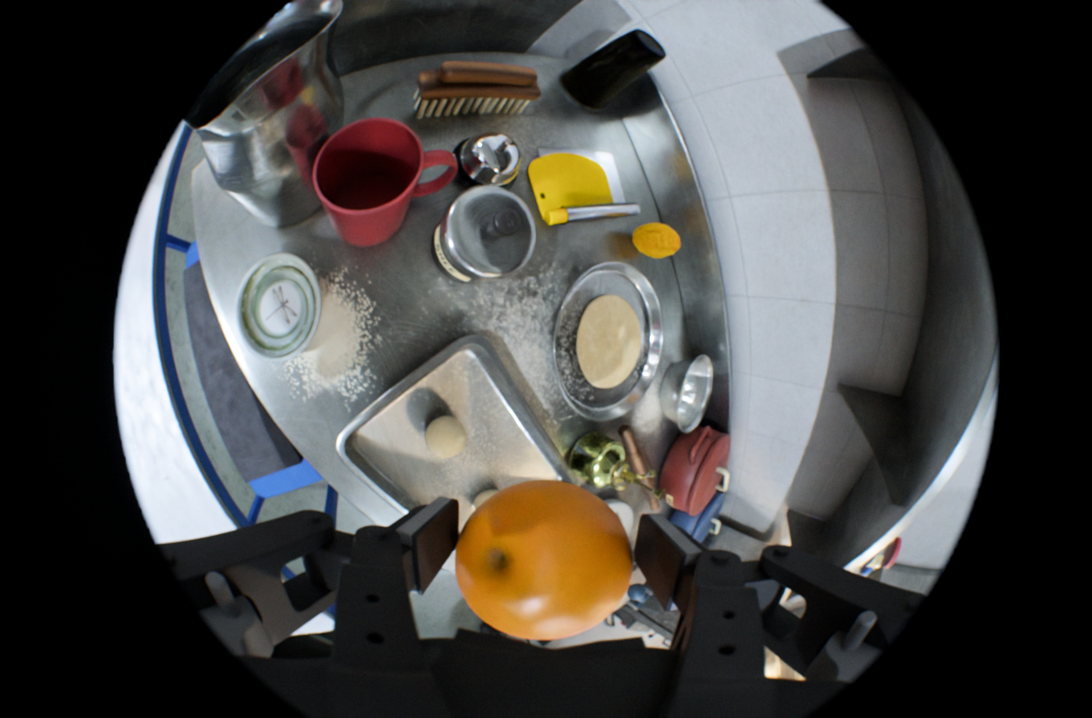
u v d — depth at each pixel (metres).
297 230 0.156
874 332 0.243
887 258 0.171
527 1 0.142
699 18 0.134
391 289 0.228
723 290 0.453
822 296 0.314
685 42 0.193
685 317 0.560
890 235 0.148
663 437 0.580
